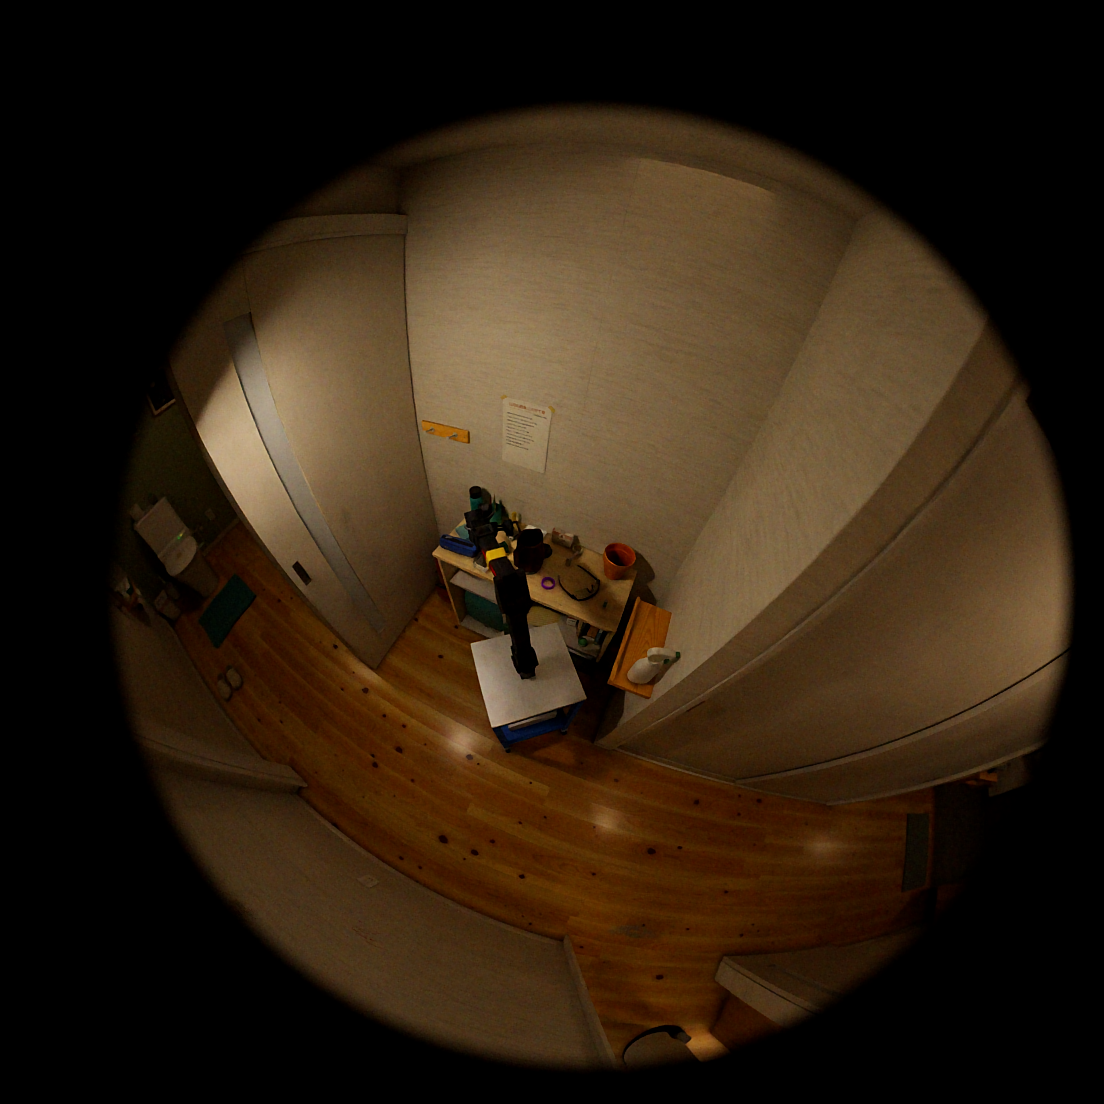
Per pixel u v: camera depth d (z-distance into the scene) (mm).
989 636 325
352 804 1142
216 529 1686
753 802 1552
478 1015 312
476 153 325
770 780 1361
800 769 1163
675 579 1377
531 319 780
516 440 1166
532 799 1414
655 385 846
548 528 1490
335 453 877
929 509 237
